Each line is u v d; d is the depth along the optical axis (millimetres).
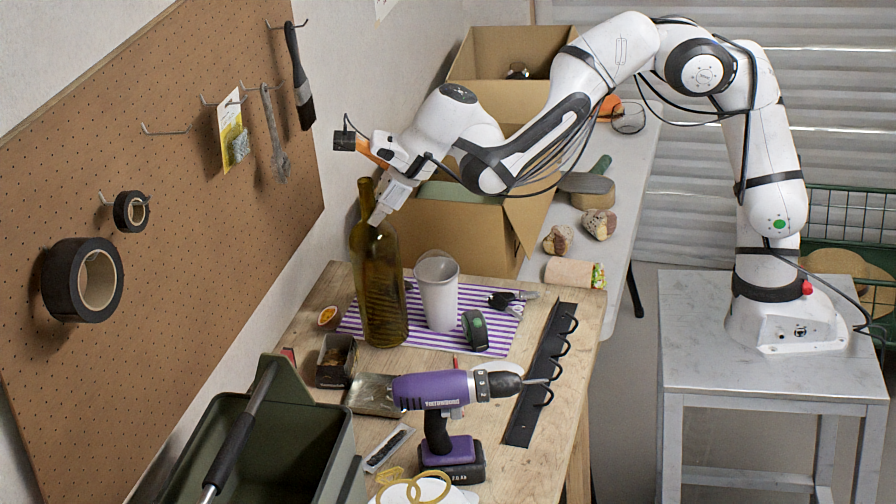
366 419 1940
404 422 1919
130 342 1622
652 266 3639
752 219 1884
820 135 3244
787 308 2018
